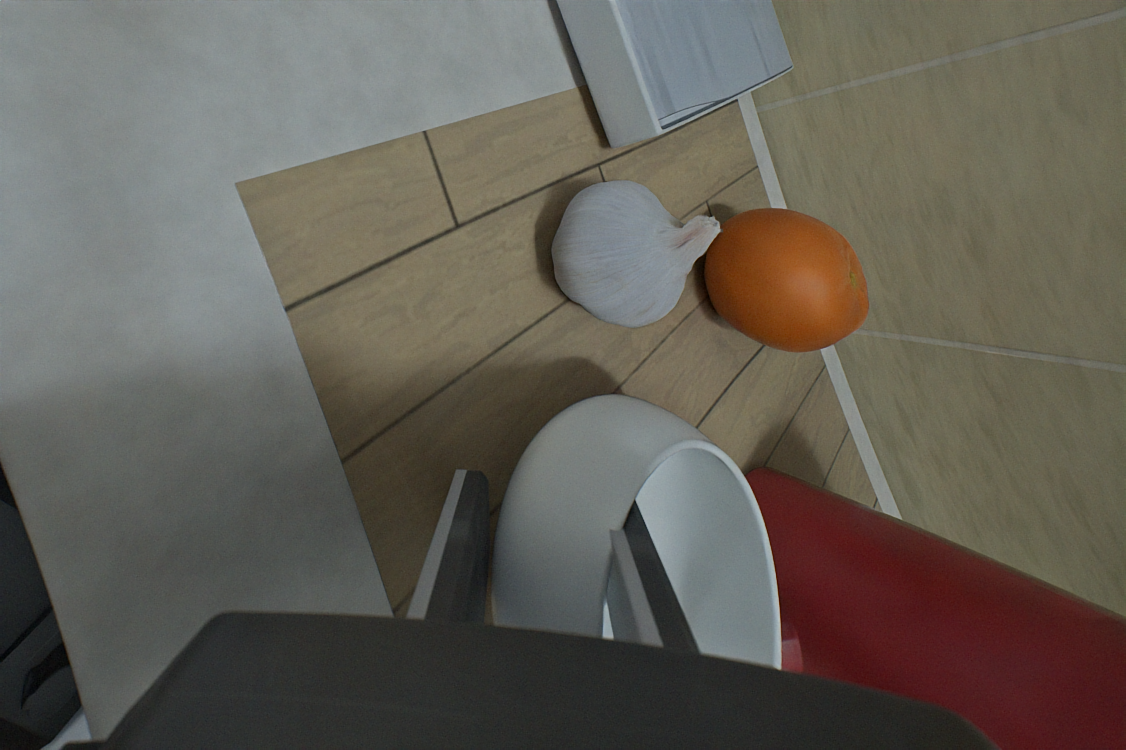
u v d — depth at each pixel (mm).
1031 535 260
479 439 137
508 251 153
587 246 135
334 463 115
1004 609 149
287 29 123
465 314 140
